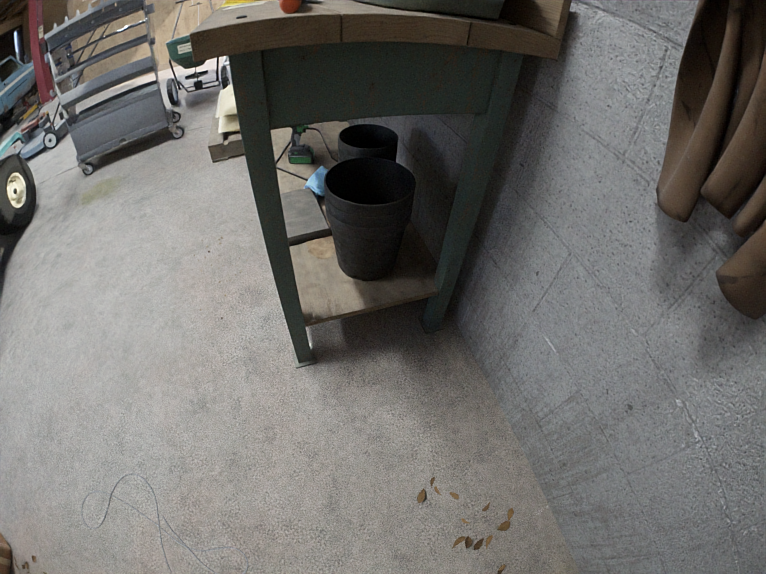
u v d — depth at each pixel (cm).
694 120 26.8
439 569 66.6
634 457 48.4
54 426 74.7
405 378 99.4
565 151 52.5
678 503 37.1
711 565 24.6
